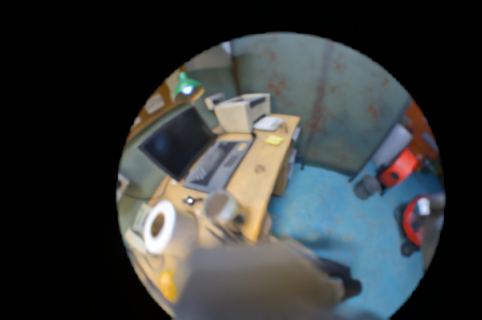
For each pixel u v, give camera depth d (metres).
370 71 0.292
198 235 0.263
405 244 0.753
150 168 0.291
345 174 1.423
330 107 0.661
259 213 0.312
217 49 0.248
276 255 0.063
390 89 0.318
